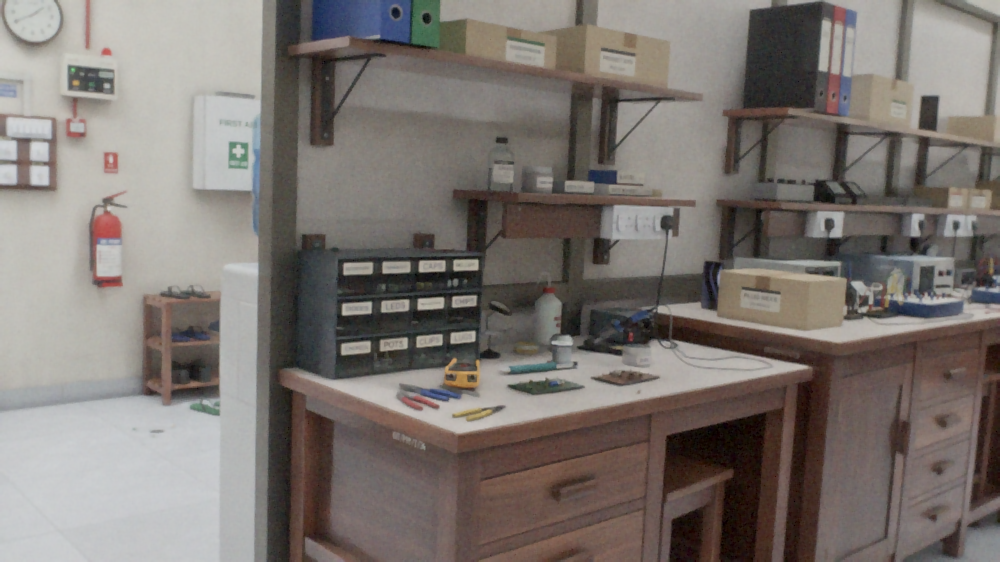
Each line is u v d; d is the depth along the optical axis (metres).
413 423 1.719
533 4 2.527
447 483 1.690
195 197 5.084
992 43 4.570
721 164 3.184
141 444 4.098
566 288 2.705
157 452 3.993
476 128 2.444
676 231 2.688
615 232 2.442
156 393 5.040
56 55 4.529
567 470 1.864
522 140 2.558
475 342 2.288
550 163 2.639
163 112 4.913
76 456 3.885
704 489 2.382
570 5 2.621
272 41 2.017
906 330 2.673
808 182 3.573
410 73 2.285
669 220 2.551
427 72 2.228
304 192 2.127
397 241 2.316
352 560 1.984
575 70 2.376
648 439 2.036
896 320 2.888
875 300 3.071
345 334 2.044
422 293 2.145
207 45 5.030
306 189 2.130
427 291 2.164
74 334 4.738
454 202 2.423
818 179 3.382
